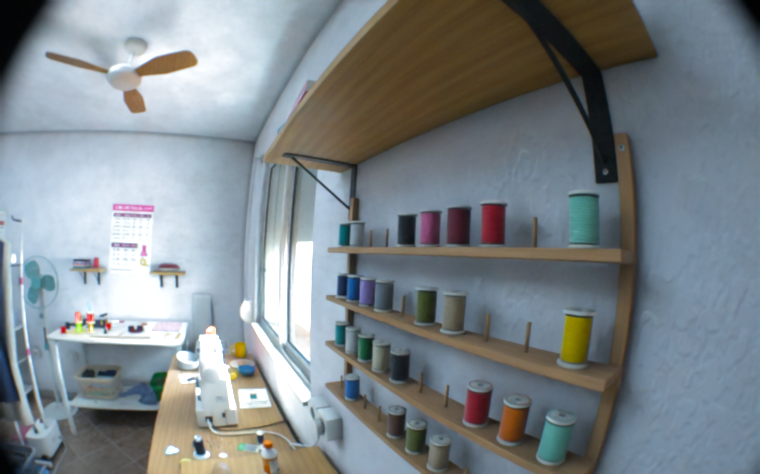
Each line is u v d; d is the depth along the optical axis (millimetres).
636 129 208
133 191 1966
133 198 1971
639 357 207
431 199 463
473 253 309
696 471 132
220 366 999
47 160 1395
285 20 1016
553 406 277
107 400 1538
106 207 1824
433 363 445
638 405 199
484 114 372
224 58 1230
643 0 165
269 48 1213
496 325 354
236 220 2532
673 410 169
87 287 1738
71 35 611
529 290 318
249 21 980
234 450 861
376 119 432
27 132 1197
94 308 1777
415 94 350
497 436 278
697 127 156
